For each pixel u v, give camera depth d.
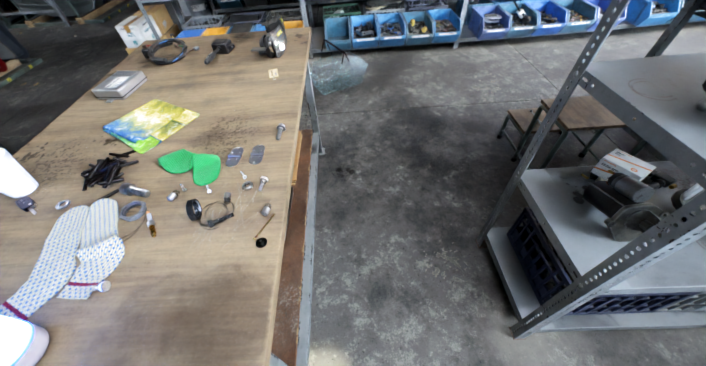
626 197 0.807
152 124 0.893
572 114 1.366
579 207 0.918
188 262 0.565
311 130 1.820
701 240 0.820
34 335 0.451
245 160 0.759
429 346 1.130
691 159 0.511
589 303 0.967
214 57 1.150
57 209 0.685
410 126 2.081
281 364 0.647
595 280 0.725
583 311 1.045
